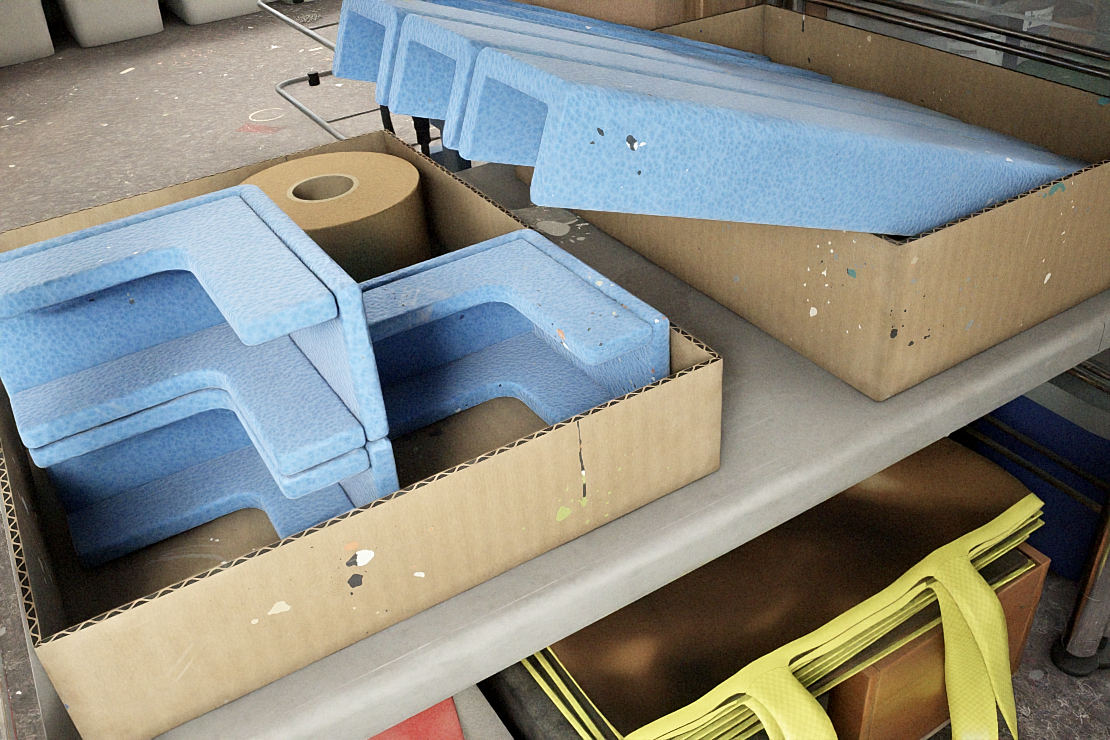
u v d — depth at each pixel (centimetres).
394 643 34.3
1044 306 47.7
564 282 41.9
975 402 45.1
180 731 31.7
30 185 169.4
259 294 30.3
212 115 193.7
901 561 60.2
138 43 246.7
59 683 28.7
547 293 41.2
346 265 51.6
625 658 55.5
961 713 65.8
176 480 40.4
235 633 31.3
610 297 40.9
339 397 34.4
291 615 32.1
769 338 48.9
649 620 57.8
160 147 180.5
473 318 46.3
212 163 171.5
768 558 60.4
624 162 31.6
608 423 36.0
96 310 36.3
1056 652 71.2
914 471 66.3
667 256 54.6
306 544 31.2
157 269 33.8
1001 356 46.3
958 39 62.0
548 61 33.2
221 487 39.8
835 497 65.7
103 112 201.0
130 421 35.7
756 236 47.2
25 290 31.8
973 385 44.8
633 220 56.4
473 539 35.0
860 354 43.6
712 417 39.0
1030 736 67.8
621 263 56.5
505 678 60.9
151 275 36.8
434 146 156.9
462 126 35.1
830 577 59.6
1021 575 64.7
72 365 36.6
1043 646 74.2
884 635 60.7
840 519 63.9
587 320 39.2
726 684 53.9
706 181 33.8
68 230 54.3
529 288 41.7
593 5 75.0
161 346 37.9
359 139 61.0
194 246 33.5
